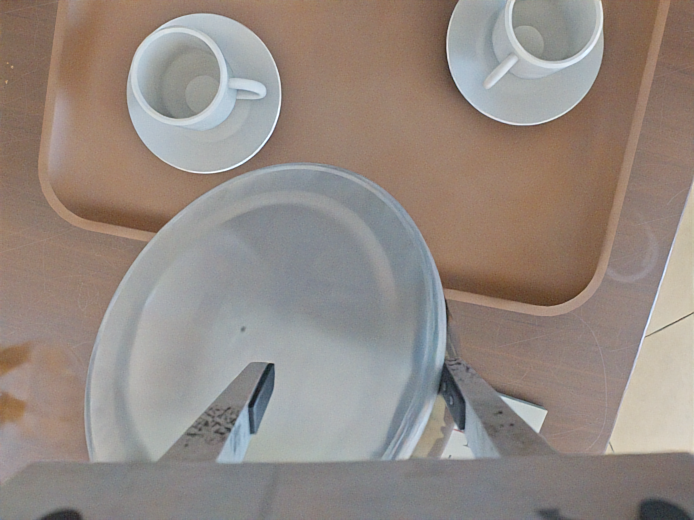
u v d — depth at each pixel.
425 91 0.332
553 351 0.358
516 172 0.338
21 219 0.350
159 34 0.269
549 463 0.066
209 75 0.317
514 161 0.337
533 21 0.309
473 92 0.317
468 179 0.339
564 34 0.300
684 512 0.052
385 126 0.335
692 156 0.339
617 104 0.326
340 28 0.328
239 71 0.323
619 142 0.322
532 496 0.059
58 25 0.312
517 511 0.056
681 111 0.335
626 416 1.144
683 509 0.053
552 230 0.343
